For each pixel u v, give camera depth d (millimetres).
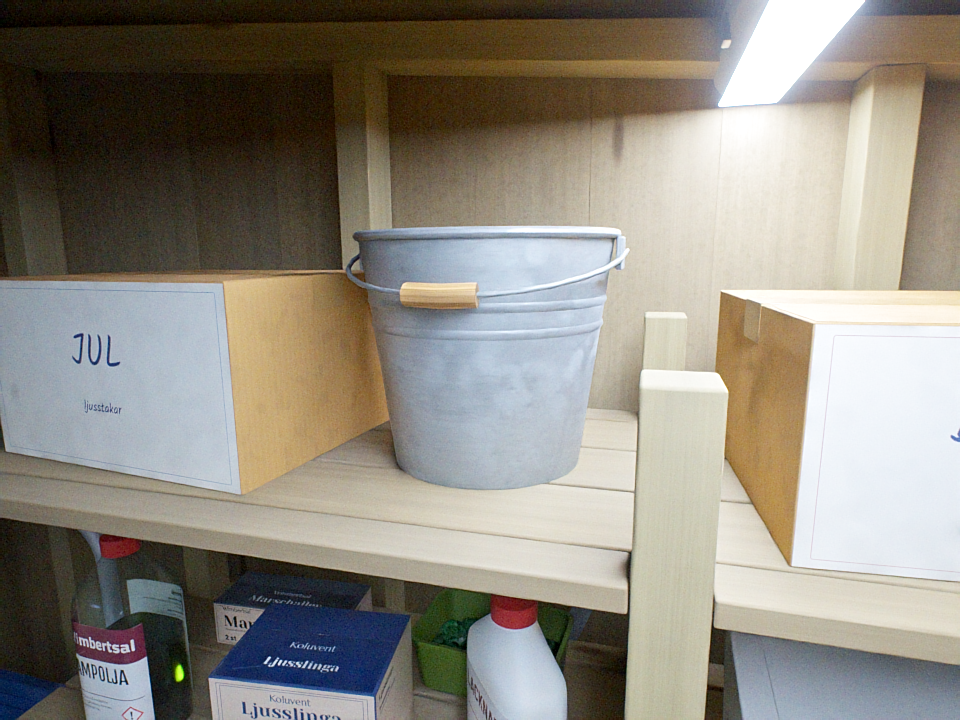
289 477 517
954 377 325
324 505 459
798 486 354
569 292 454
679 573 333
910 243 671
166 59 813
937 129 645
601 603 349
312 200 866
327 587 818
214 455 481
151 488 495
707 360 754
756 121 691
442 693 702
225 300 449
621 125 732
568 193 765
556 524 423
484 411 464
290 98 847
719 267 730
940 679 480
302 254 886
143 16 837
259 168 881
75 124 957
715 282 735
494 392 459
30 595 1197
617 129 734
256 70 832
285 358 516
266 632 609
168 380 486
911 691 468
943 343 323
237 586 821
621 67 678
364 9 749
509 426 469
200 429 482
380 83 781
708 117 704
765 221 707
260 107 862
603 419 690
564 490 483
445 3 720
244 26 772
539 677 486
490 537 405
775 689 471
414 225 830
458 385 460
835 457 346
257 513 446
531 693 478
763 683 480
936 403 329
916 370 328
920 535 344
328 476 518
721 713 668
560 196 768
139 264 972
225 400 466
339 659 567
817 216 691
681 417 317
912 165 599
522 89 757
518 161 775
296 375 531
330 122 836
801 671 491
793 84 674
